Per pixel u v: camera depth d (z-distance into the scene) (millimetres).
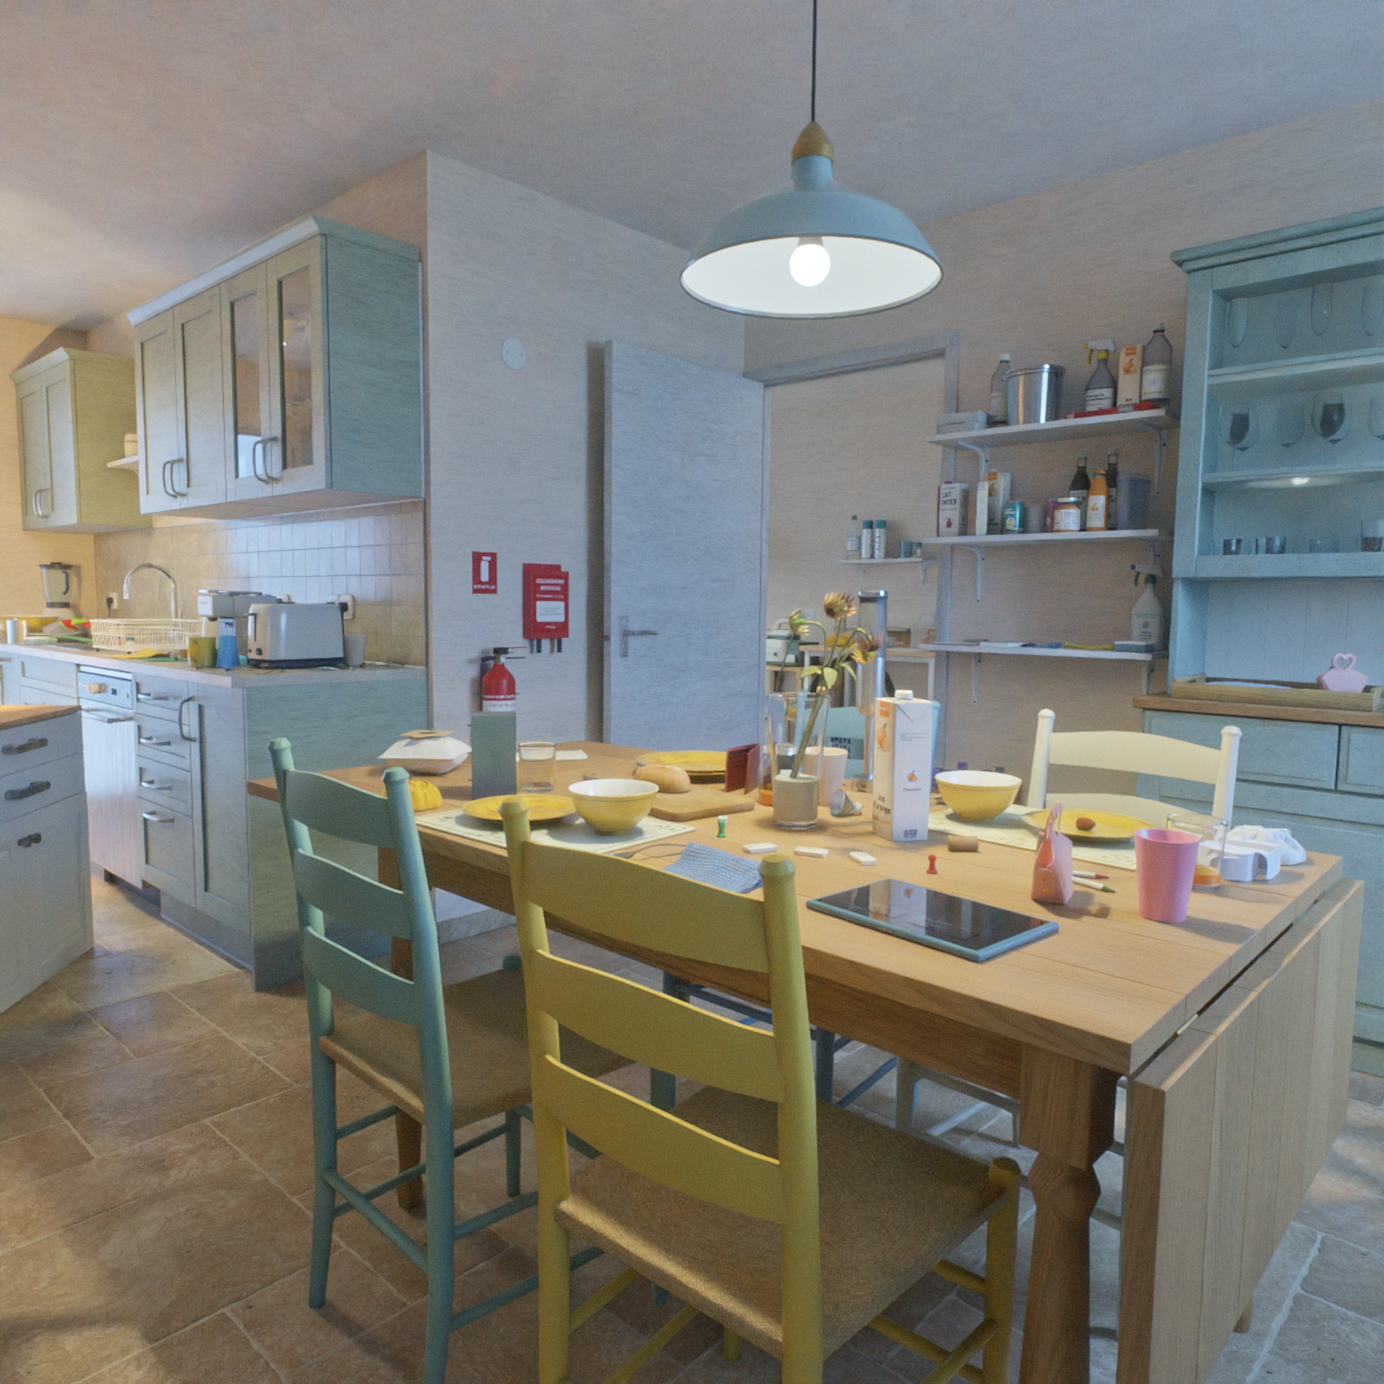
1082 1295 981
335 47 2483
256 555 3982
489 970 3054
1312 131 2765
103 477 4537
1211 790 2626
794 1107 875
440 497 3160
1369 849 2397
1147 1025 896
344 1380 1449
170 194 3409
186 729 3096
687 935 893
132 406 4603
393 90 2690
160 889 3519
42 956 2911
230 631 3364
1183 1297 929
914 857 1480
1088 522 3043
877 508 6084
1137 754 1931
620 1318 1582
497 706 3239
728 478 3983
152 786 3211
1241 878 1367
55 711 2983
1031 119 2806
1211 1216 982
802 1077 870
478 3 2292
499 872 1473
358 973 1358
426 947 1282
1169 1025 935
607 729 3593
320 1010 1554
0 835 2686
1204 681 2907
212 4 2309
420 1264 1369
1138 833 1226
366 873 3098
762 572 4247
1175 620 2810
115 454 4566
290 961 2937
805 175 1529
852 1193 1176
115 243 3892
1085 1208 967
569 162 3119
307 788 1379
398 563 3269
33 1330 1539
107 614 5227
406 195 3125
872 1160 1241
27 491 4988
